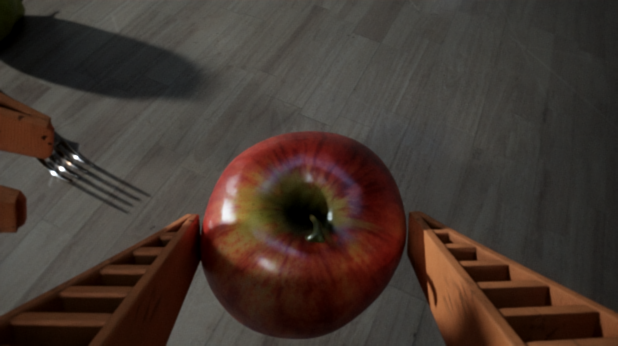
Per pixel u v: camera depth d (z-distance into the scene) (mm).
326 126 405
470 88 457
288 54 460
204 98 411
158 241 131
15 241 311
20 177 343
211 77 429
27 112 129
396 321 304
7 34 422
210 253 135
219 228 133
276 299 127
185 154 371
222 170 365
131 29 462
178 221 144
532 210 371
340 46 476
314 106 419
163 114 395
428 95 443
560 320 86
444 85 455
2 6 397
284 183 137
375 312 306
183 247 131
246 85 427
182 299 129
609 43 539
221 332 288
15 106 128
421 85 451
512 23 539
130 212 334
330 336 294
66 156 356
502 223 360
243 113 405
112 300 97
